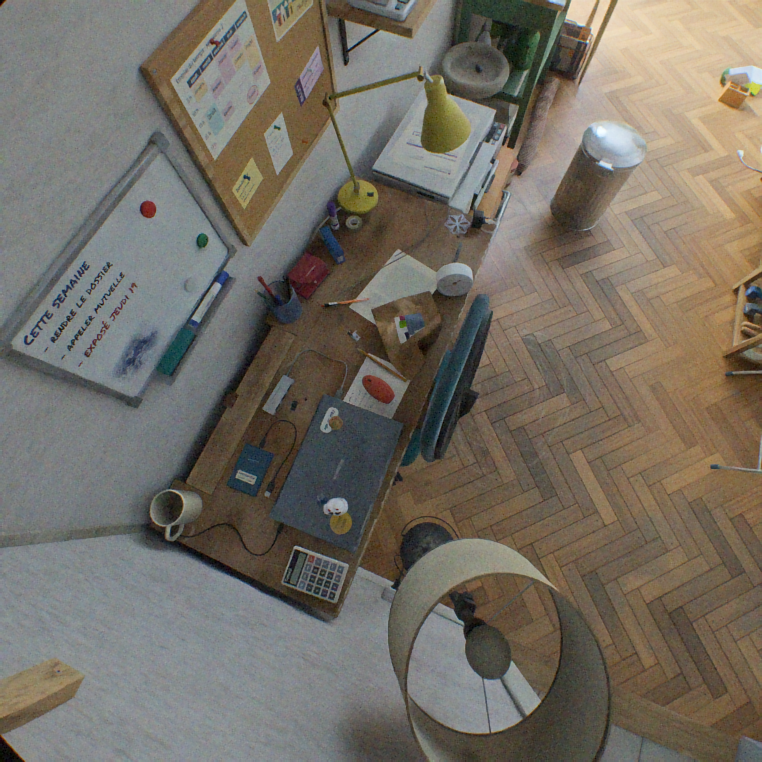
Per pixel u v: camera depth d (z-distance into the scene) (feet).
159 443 2.887
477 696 2.724
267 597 2.872
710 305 6.477
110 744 1.147
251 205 2.808
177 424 3.015
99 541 2.521
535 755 1.559
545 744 1.590
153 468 2.926
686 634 4.966
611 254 6.754
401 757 1.705
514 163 6.819
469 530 5.326
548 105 7.637
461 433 5.740
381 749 1.701
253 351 3.742
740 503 5.488
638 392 5.980
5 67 1.284
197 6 1.853
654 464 5.642
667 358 6.164
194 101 2.019
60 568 1.992
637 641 4.934
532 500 5.462
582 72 7.839
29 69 1.356
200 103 2.059
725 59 8.416
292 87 2.727
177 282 2.418
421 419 3.955
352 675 2.258
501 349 6.162
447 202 4.136
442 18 5.088
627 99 7.953
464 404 3.597
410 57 4.595
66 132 1.554
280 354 3.493
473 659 1.626
